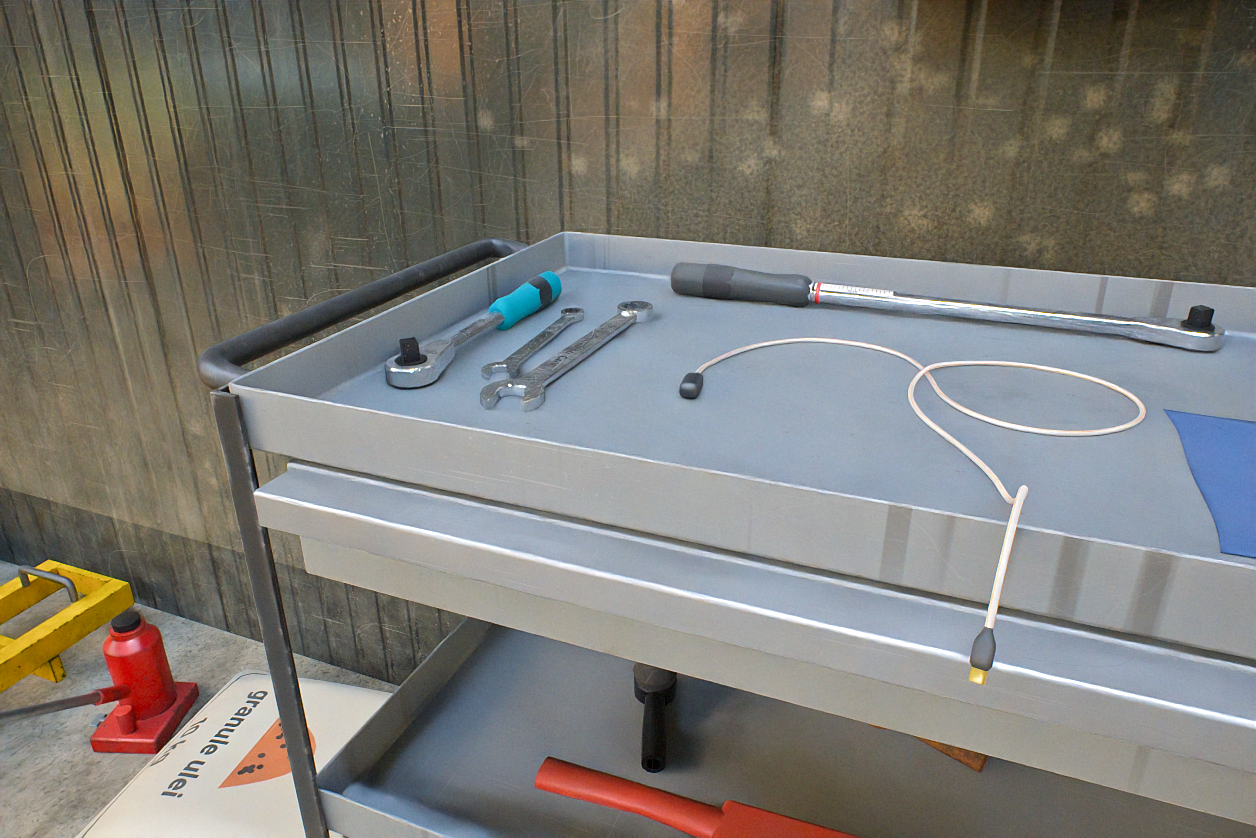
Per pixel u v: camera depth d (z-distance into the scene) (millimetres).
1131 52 785
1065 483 500
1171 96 786
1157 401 608
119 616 1392
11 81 1352
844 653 400
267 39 1140
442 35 1041
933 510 394
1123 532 451
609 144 1011
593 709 810
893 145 892
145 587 1727
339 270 1236
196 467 1524
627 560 449
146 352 1463
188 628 1683
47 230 1448
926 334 745
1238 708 346
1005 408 600
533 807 708
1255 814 387
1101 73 800
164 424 1515
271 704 1309
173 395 1477
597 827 689
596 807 707
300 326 680
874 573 417
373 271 1213
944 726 433
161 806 1140
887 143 894
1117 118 808
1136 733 359
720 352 710
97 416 1582
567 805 709
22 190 1436
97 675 1561
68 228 1426
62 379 1582
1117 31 783
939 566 403
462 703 819
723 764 747
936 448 544
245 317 1343
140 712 1410
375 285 764
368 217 1182
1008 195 868
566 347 725
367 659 1536
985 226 887
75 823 1266
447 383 654
